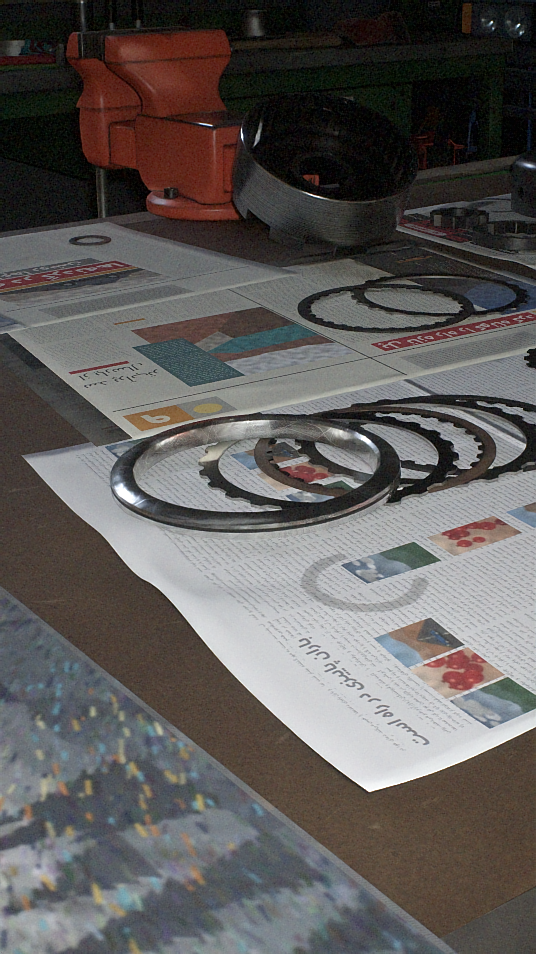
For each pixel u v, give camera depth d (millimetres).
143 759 521
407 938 426
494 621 621
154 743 531
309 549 696
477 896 446
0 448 837
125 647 604
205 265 1278
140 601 645
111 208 3639
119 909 441
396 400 898
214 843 472
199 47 1546
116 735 536
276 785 506
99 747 529
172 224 1457
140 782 507
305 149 1373
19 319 1108
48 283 1222
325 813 489
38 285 1216
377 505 728
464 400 909
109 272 1257
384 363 986
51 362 999
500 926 431
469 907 441
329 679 575
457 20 6483
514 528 716
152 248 1349
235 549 696
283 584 658
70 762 519
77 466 806
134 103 1637
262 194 1275
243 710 555
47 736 536
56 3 3380
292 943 425
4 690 569
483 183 1666
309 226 1273
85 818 486
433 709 550
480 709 549
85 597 650
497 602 639
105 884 452
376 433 852
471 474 774
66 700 561
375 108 3254
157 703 560
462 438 842
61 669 585
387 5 3529
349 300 1152
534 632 611
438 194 1601
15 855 467
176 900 445
